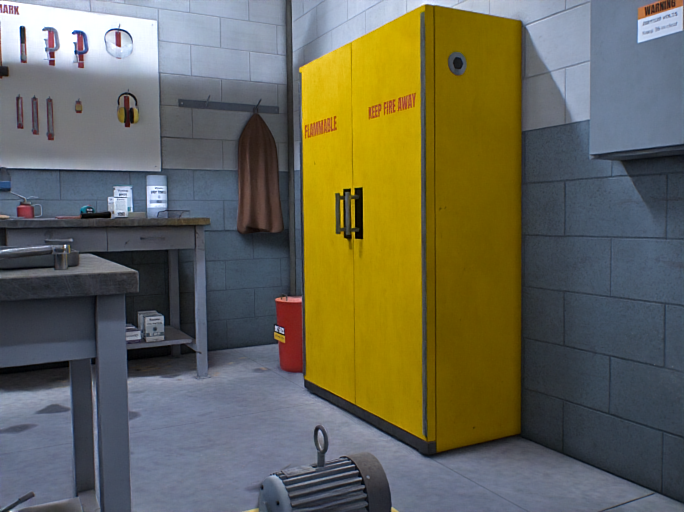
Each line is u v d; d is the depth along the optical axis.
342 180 2.851
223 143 4.283
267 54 4.405
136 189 4.028
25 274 1.091
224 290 4.329
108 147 3.921
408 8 3.149
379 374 2.628
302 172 3.221
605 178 2.161
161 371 3.737
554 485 2.095
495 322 2.473
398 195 2.455
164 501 2.011
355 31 3.618
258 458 2.364
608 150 1.958
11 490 2.104
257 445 2.500
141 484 2.143
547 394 2.429
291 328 3.651
